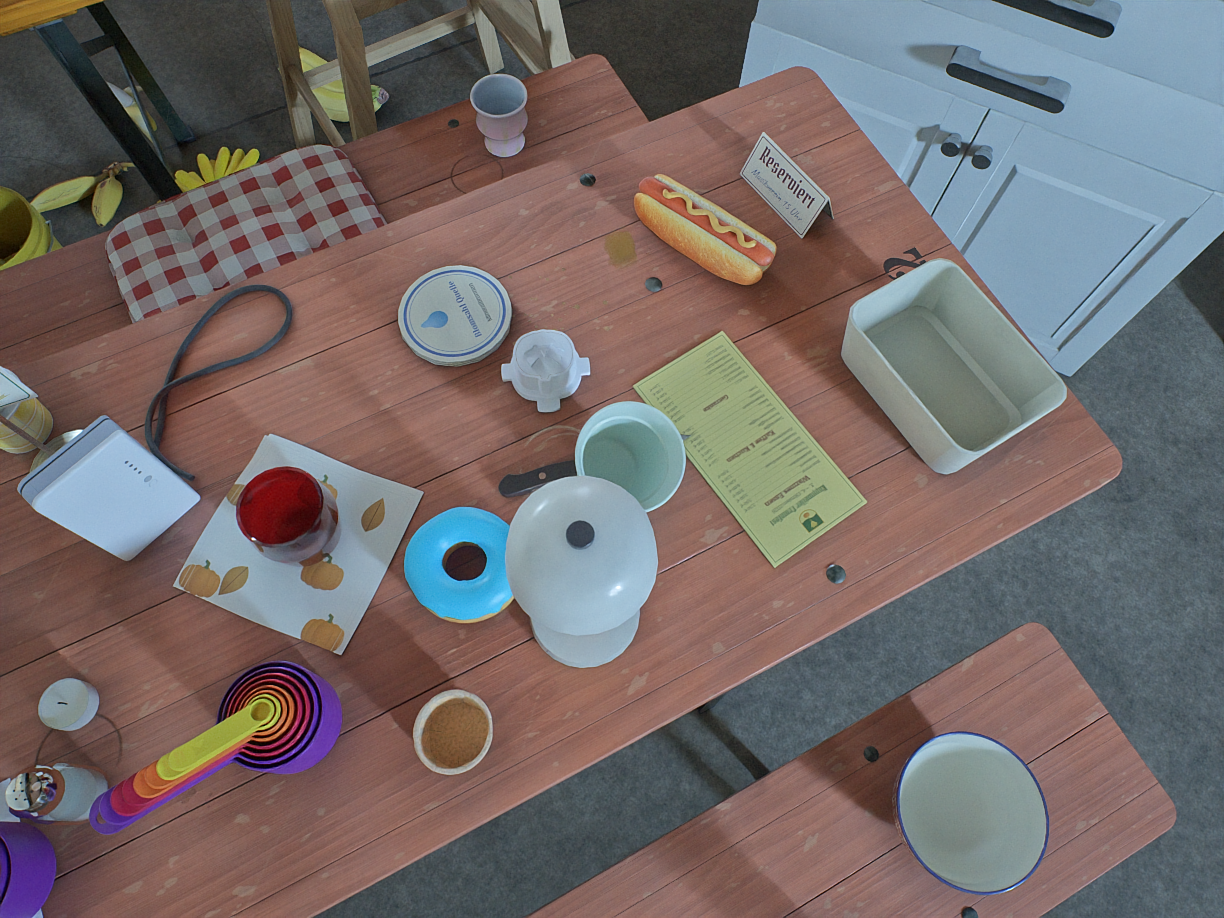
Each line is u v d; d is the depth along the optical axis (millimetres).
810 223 867
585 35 2034
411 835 659
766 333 837
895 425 795
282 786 671
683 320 841
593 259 866
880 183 911
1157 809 949
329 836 658
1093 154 1278
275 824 660
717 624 726
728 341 830
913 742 971
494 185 899
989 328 786
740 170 913
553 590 531
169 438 782
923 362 823
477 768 679
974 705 988
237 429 787
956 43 1232
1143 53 1127
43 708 677
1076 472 787
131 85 1582
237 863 649
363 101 1370
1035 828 876
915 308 842
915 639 1498
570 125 1307
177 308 835
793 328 840
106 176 1834
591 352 825
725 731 1432
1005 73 1209
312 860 651
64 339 1148
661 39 2034
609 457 765
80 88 1155
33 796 592
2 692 694
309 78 1725
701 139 929
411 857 653
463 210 886
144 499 699
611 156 917
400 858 653
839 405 808
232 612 722
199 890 642
